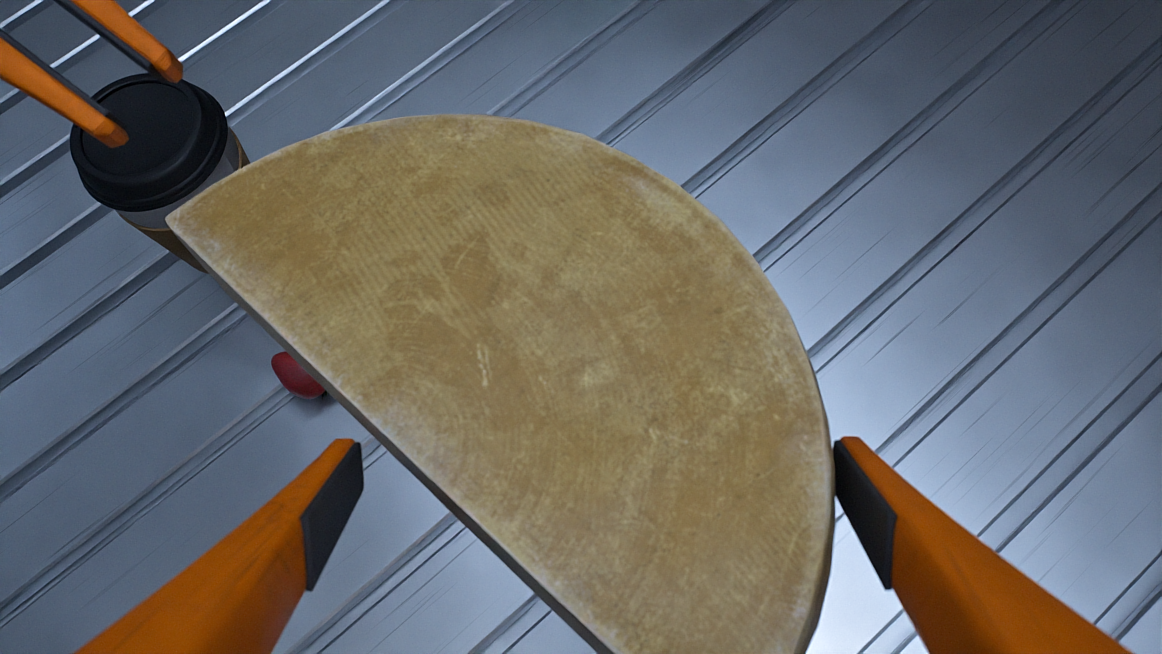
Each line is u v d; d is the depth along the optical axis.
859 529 0.148
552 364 0.159
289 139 0.531
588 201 0.174
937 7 0.523
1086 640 0.100
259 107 0.542
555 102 0.523
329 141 0.187
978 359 0.447
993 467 0.419
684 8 0.540
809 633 0.142
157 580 0.437
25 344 0.495
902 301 0.455
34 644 0.431
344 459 0.158
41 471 0.478
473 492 0.151
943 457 0.423
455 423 0.156
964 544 0.122
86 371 0.485
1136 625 0.388
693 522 0.146
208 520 0.446
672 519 0.146
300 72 0.558
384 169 0.182
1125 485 0.411
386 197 0.179
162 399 0.474
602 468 0.150
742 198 0.487
